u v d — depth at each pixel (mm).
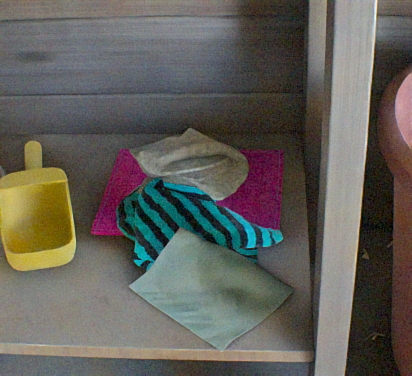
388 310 1319
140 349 977
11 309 1041
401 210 1045
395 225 1103
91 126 1416
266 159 1297
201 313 1019
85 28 1310
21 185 1126
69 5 1288
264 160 1295
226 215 1104
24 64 1356
